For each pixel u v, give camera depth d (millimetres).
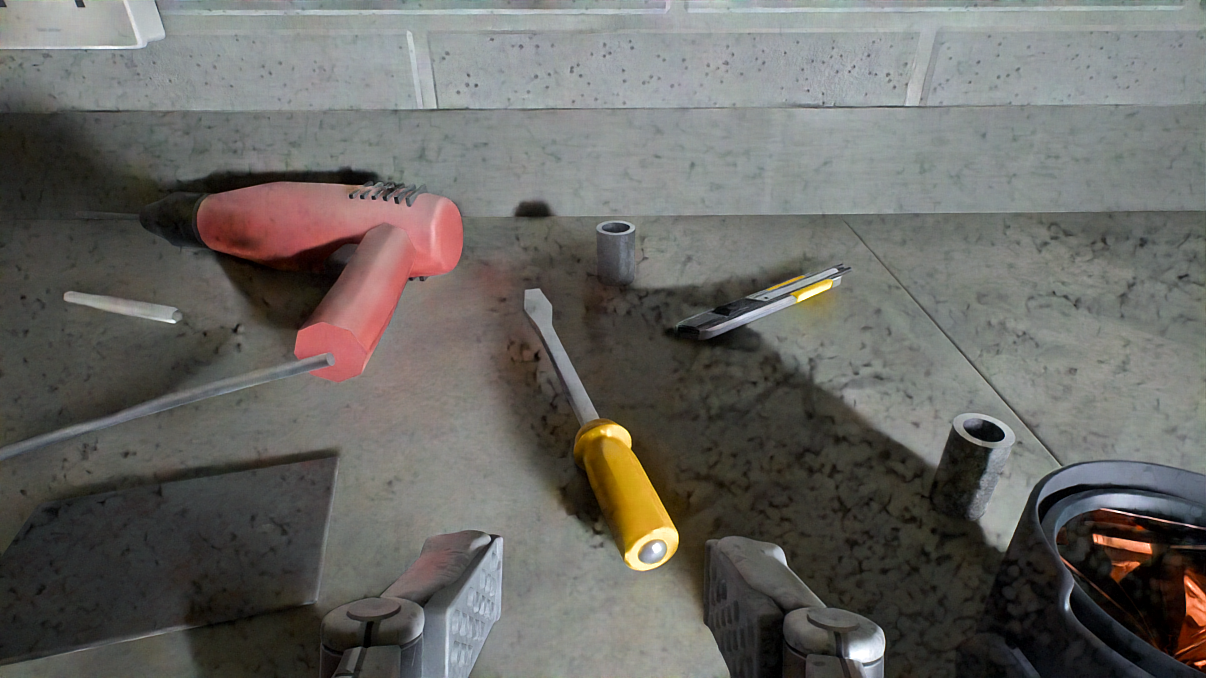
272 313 421
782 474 292
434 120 527
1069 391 346
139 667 215
